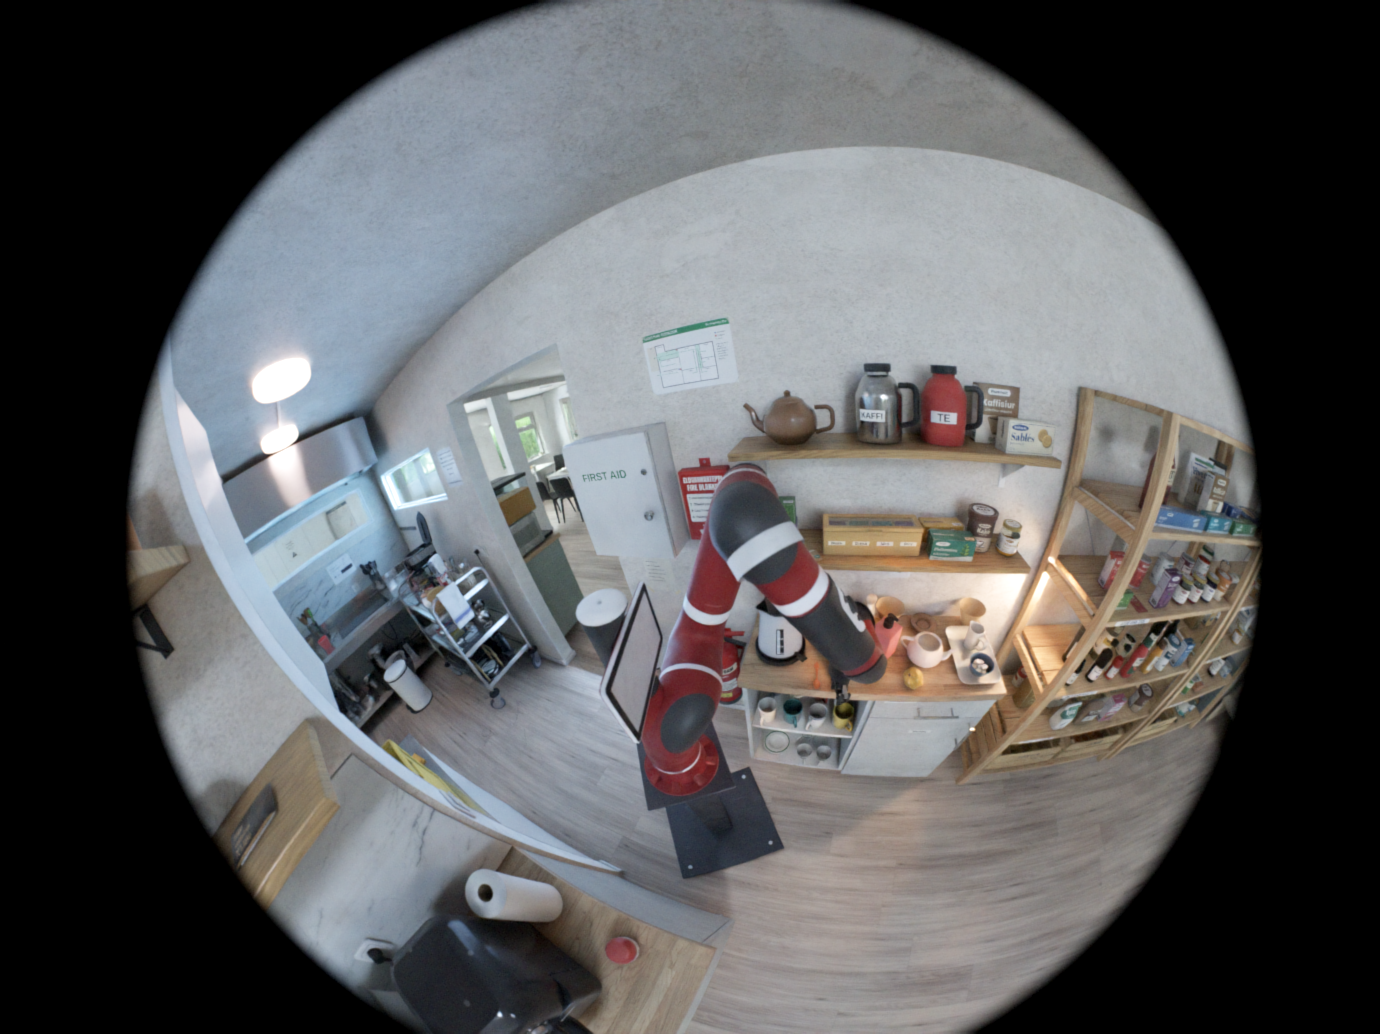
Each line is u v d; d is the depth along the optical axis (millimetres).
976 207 318
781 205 536
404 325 856
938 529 763
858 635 446
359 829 216
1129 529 314
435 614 1551
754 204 555
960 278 471
